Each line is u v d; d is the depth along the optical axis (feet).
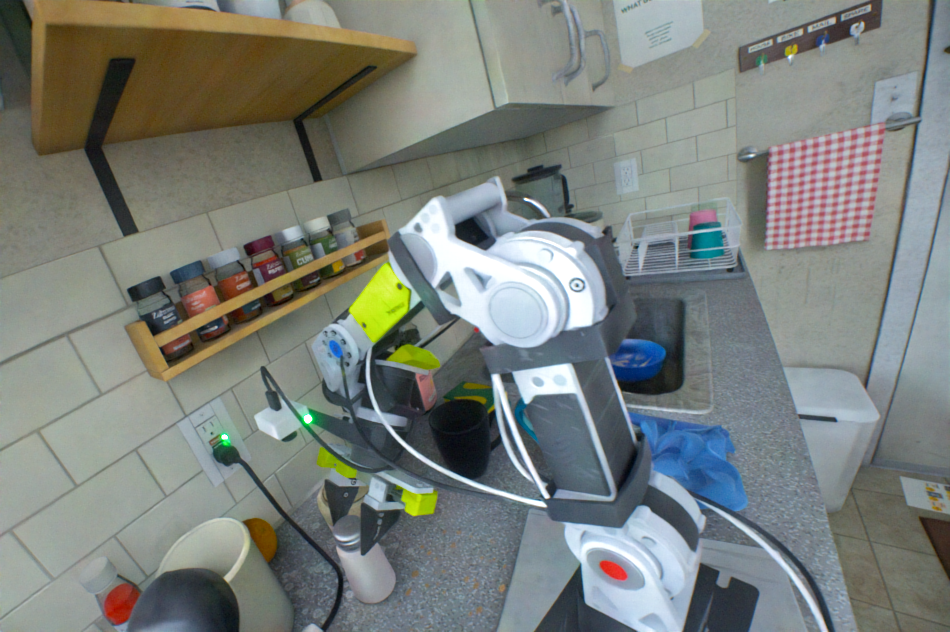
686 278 2.742
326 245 1.874
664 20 3.022
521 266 0.627
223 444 1.636
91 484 1.301
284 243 1.742
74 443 1.263
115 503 1.359
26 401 1.160
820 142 2.575
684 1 2.871
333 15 1.336
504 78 1.402
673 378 2.571
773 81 2.738
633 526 0.687
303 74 1.376
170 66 0.978
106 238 1.345
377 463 1.238
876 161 2.403
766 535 0.706
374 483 1.209
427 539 1.509
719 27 2.806
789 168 2.767
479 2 1.310
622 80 3.458
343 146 2.090
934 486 2.918
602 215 3.785
